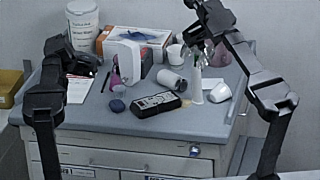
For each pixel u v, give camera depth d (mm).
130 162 2671
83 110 2680
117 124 2602
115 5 3098
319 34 2966
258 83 2044
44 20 3200
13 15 3221
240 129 2988
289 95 2024
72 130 2662
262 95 2020
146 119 2618
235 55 2109
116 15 3117
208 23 2146
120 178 2724
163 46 2912
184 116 2625
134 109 2629
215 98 2661
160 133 2572
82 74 2492
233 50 2111
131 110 2652
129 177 2701
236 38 2123
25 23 3226
